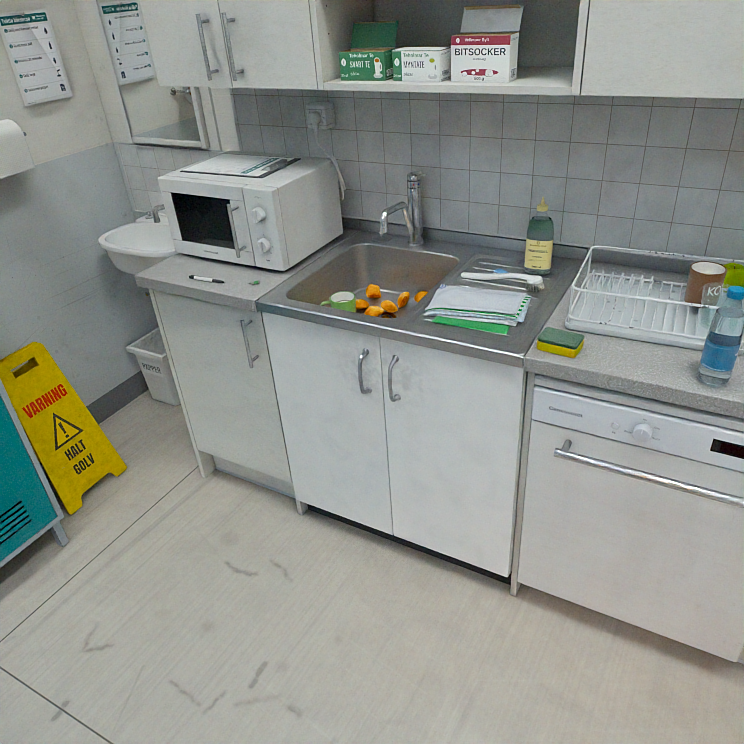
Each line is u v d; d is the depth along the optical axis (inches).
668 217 68.79
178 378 90.26
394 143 80.14
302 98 83.29
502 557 74.64
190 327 82.93
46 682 72.85
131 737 66.90
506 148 73.57
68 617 80.20
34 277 98.16
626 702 66.64
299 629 76.58
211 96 90.67
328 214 82.85
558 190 73.10
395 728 65.92
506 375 61.13
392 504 79.65
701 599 63.12
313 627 76.69
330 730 66.17
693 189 66.22
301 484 87.13
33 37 89.64
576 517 65.66
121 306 113.97
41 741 67.15
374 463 77.33
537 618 75.75
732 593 60.92
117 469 102.44
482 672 70.47
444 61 61.96
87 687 72.00
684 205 67.42
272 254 76.56
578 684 68.61
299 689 70.17
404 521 80.21
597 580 68.75
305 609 78.93
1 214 91.61
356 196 86.90
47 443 92.82
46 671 74.03
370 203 86.38
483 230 80.23
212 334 81.43
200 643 75.84
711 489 54.25
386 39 65.70
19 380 89.69
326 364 72.61
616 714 65.67
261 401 83.55
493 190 76.91
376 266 85.72
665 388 53.07
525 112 70.51
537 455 64.02
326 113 80.49
